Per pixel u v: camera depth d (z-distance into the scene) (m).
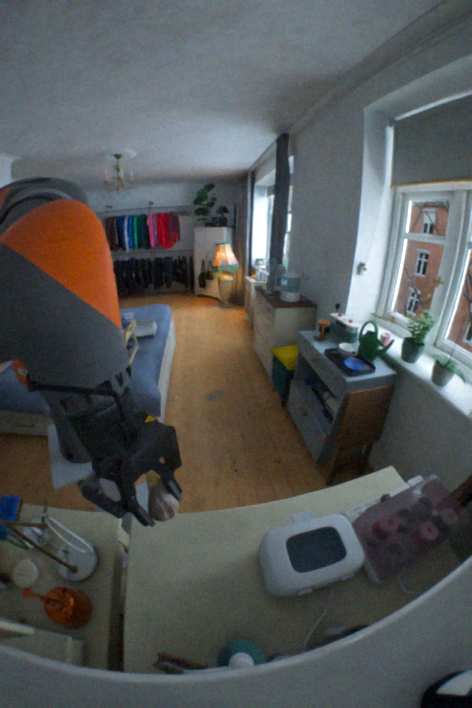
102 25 0.470
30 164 1.999
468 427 0.707
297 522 0.360
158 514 0.228
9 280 0.123
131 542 0.371
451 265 1.001
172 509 0.237
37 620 0.185
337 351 1.343
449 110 0.646
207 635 0.220
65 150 1.952
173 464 0.267
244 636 0.221
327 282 1.887
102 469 0.197
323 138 1.560
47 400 0.166
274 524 0.437
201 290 5.288
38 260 0.134
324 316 1.984
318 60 0.858
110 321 0.195
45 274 0.139
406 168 1.078
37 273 0.134
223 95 1.376
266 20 0.575
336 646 0.060
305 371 1.756
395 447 1.214
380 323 1.672
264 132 2.119
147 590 0.284
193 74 1.068
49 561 0.319
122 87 1.088
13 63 0.458
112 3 0.351
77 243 0.159
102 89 1.049
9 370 1.346
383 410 1.167
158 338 2.022
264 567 0.302
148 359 1.655
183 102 1.452
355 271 1.531
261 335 2.558
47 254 0.139
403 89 0.711
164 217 4.634
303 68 0.965
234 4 0.471
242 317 4.138
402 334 1.448
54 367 0.156
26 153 1.668
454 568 0.257
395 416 1.239
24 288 0.130
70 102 1.084
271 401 2.100
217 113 1.692
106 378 0.185
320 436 1.320
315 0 0.403
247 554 0.373
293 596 0.288
